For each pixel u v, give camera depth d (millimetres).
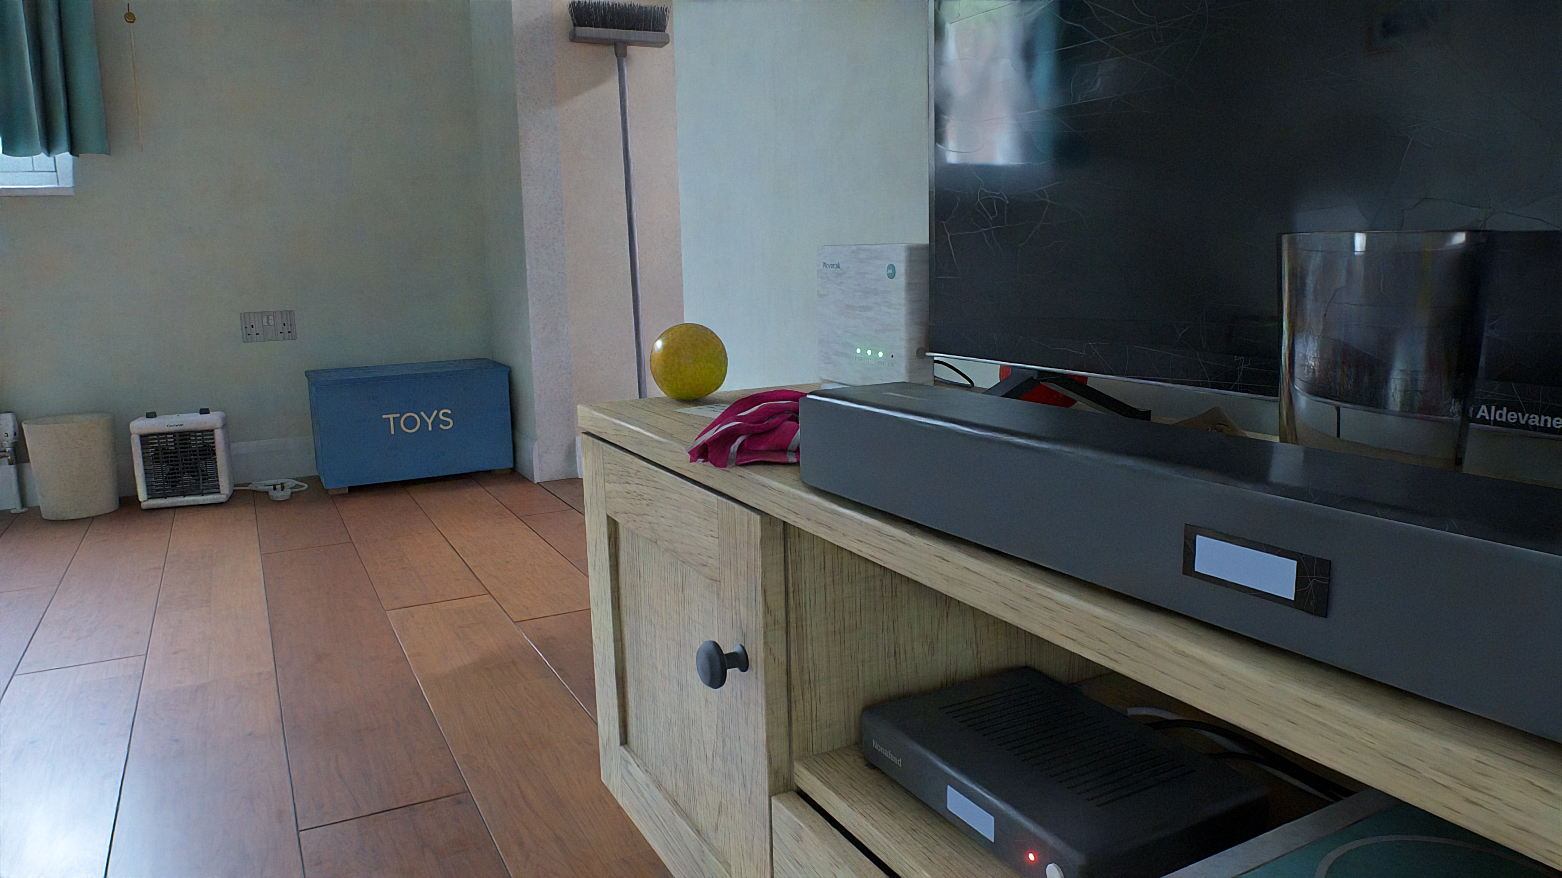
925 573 539
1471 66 489
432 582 2067
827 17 1374
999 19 783
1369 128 538
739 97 1622
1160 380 683
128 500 2846
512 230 2950
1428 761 309
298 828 1173
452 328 3269
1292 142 579
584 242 2917
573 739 1383
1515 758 295
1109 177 703
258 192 2964
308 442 3108
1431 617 320
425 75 3127
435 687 1559
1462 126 496
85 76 2619
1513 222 480
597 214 2923
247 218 2960
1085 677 869
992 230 816
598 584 1057
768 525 712
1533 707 296
